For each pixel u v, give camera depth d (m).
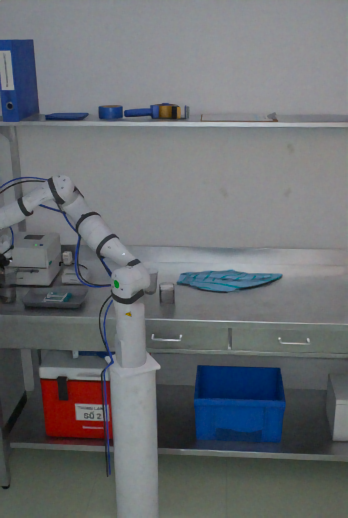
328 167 2.799
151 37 2.657
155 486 2.127
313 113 2.721
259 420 2.701
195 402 2.678
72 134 2.829
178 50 2.668
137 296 1.875
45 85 2.760
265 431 2.713
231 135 2.779
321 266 2.904
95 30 2.664
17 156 2.822
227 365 3.193
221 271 2.784
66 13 2.648
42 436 2.789
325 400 3.052
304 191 2.845
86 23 2.656
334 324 2.328
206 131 2.781
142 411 1.981
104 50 2.690
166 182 2.876
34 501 2.680
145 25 2.642
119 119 2.590
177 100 2.742
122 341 1.920
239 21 2.610
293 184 2.838
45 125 2.552
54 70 2.735
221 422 2.718
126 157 2.848
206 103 2.738
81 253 2.986
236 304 2.499
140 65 2.701
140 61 2.695
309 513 2.604
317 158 2.788
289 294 2.592
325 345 2.394
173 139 2.804
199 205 2.904
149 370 1.951
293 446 2.712
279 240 2.936
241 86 2.702
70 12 2.645
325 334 2.378
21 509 2.635
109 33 2.664
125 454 2.036
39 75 2.747
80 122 2.538
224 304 2.500
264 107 2.727
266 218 2.903
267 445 2.719
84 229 1.961
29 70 2.645
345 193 2.835
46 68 2.734
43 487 2.763
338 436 2.728
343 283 2.704
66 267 2.909
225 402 2.667
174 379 3.244
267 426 2.709
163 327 2.416
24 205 2.037
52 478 2.819
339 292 2.610
